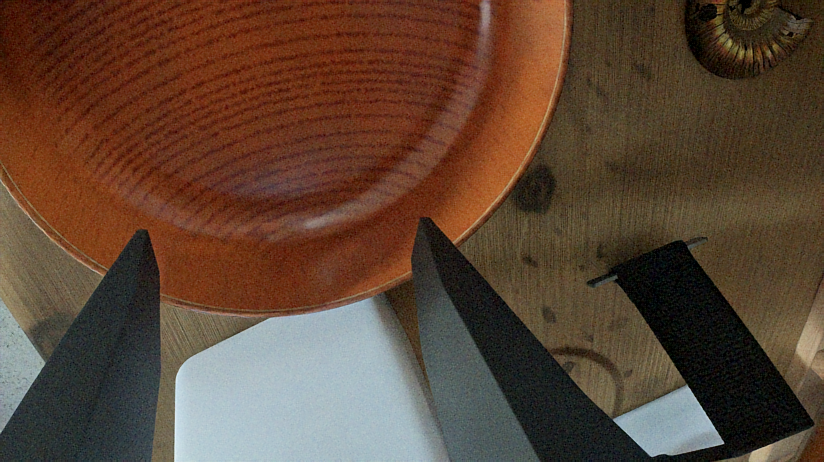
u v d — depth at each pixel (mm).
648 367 265
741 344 165
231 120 144
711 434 263
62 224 121
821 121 204
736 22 162
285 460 147
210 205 155
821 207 233
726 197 214
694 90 182
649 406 276
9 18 109
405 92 151
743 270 243
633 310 238
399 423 143
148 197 147
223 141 147
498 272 207
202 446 161
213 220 156
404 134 158
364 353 163
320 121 151
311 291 151
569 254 211
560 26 121
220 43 133
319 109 149
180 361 195
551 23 124
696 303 179
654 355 261
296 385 164
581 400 71
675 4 162
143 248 83
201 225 155
